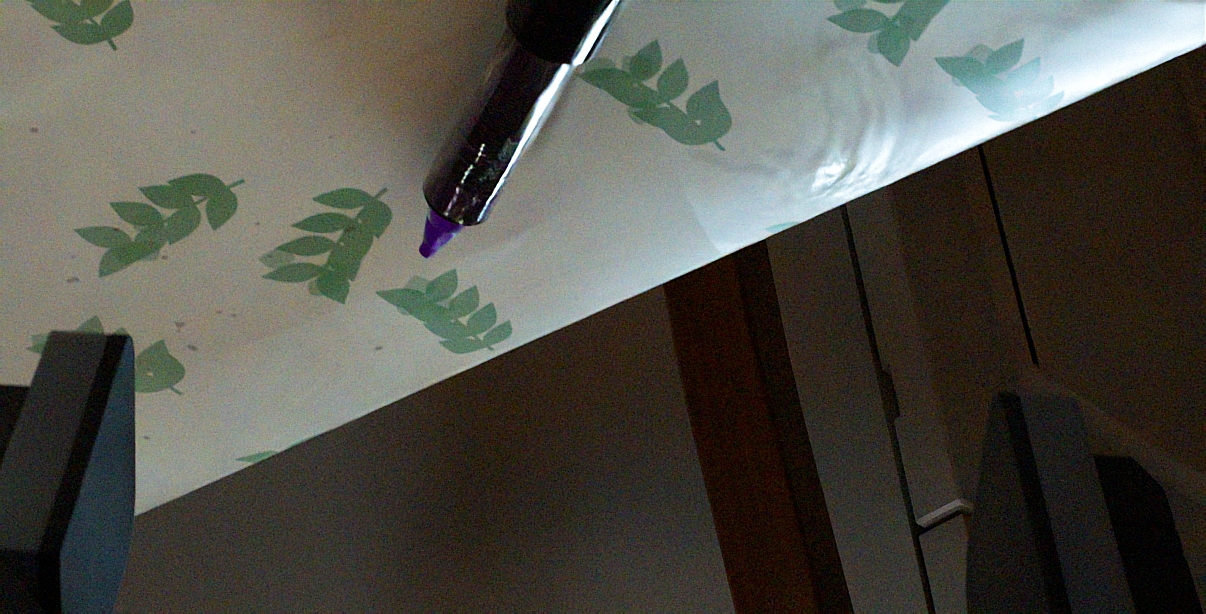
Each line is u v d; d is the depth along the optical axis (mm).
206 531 1232
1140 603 225
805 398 1032
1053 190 1173
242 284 401
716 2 364
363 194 387
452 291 408
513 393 1135
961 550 962
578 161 387
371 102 371
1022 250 1116
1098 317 1146
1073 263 1152
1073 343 1112
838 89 382
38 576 214
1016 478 234
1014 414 241
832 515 1003
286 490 1206
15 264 390
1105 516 228
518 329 419
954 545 965
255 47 359
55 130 368
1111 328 1152
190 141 373
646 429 1079
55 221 383
